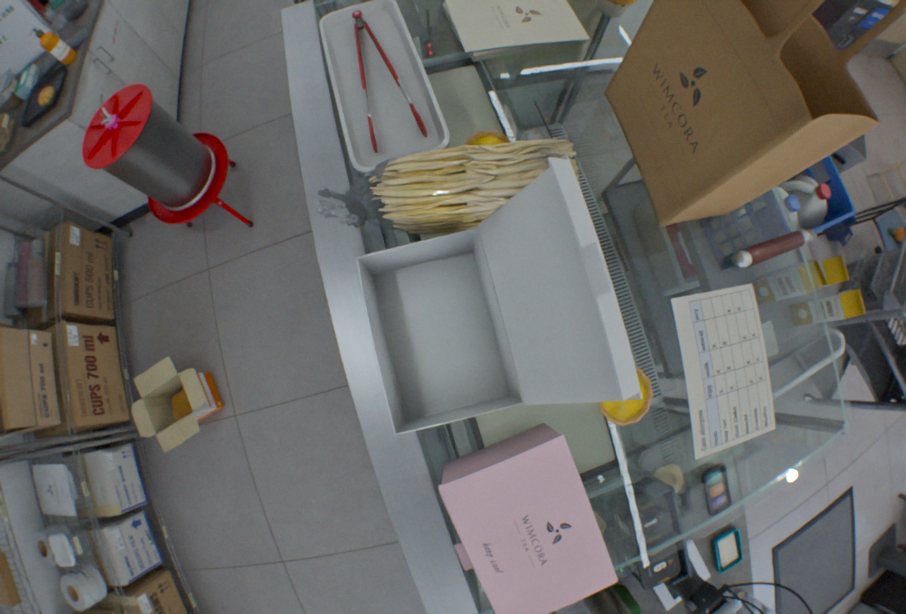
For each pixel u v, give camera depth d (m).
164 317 1.718
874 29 0.159
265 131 1.890
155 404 1.464
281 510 1.569
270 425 1.637
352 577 1.518
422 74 0.449
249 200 1.820
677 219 0.429
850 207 0.638
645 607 0.692
